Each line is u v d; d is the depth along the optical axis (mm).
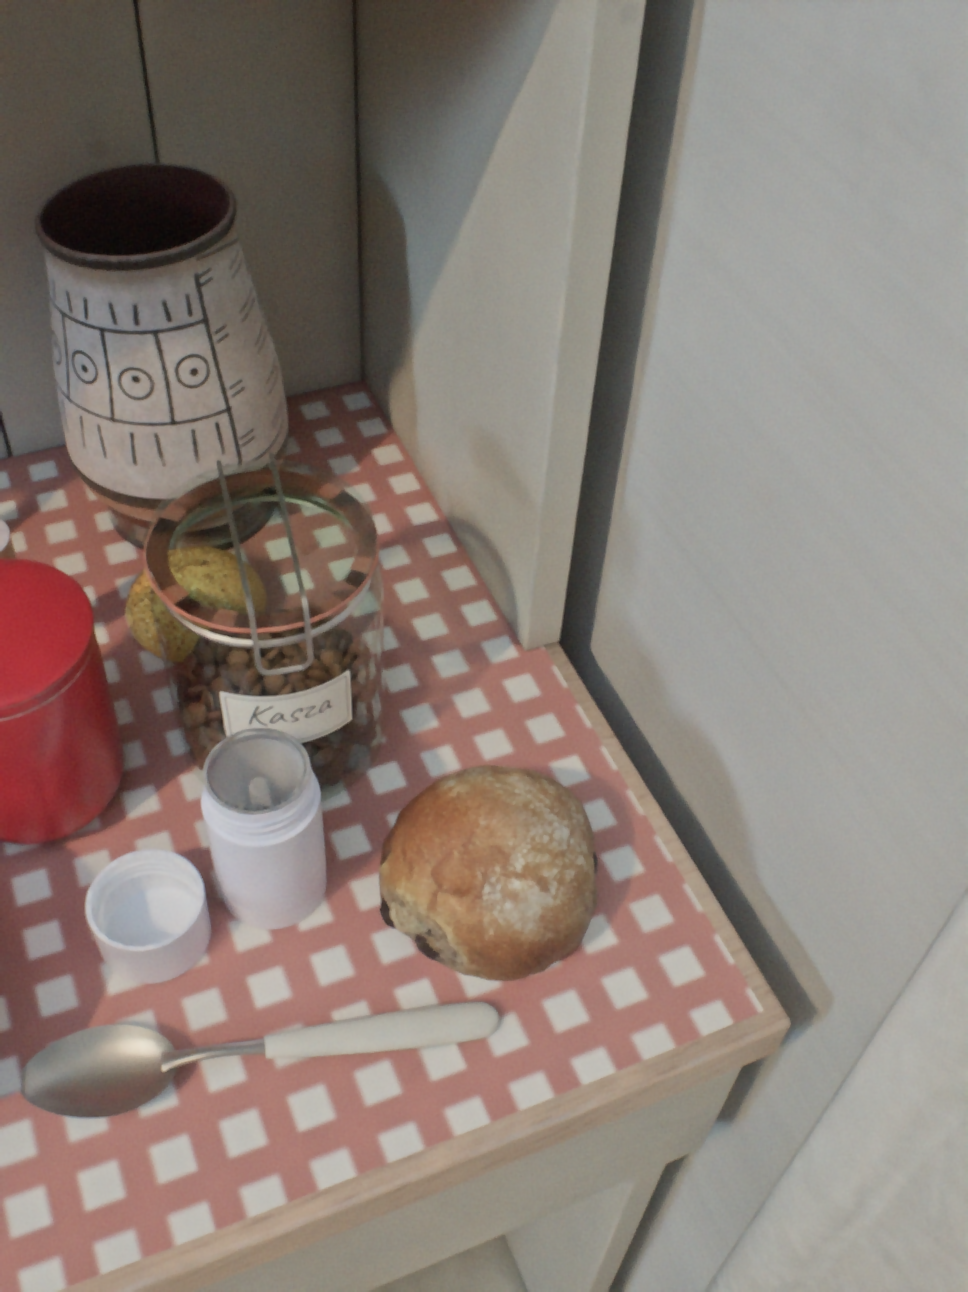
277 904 555
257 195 720
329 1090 523
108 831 602
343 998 551
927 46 366
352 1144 509
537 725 659
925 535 430
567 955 571
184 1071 525
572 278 520
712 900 595
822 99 417
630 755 728
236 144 692
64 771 549
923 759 466
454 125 583
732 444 532
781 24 425
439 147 608
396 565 732
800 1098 638
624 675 705
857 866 529
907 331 410
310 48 670
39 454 782
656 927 583
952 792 454
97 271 596
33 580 544
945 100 366
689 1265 874
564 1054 539
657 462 600
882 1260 564
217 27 642
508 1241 1194
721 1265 756
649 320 569
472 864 539
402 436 798
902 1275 551
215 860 547
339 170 729
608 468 652
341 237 761
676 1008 556
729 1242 788
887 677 473
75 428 668
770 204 461
